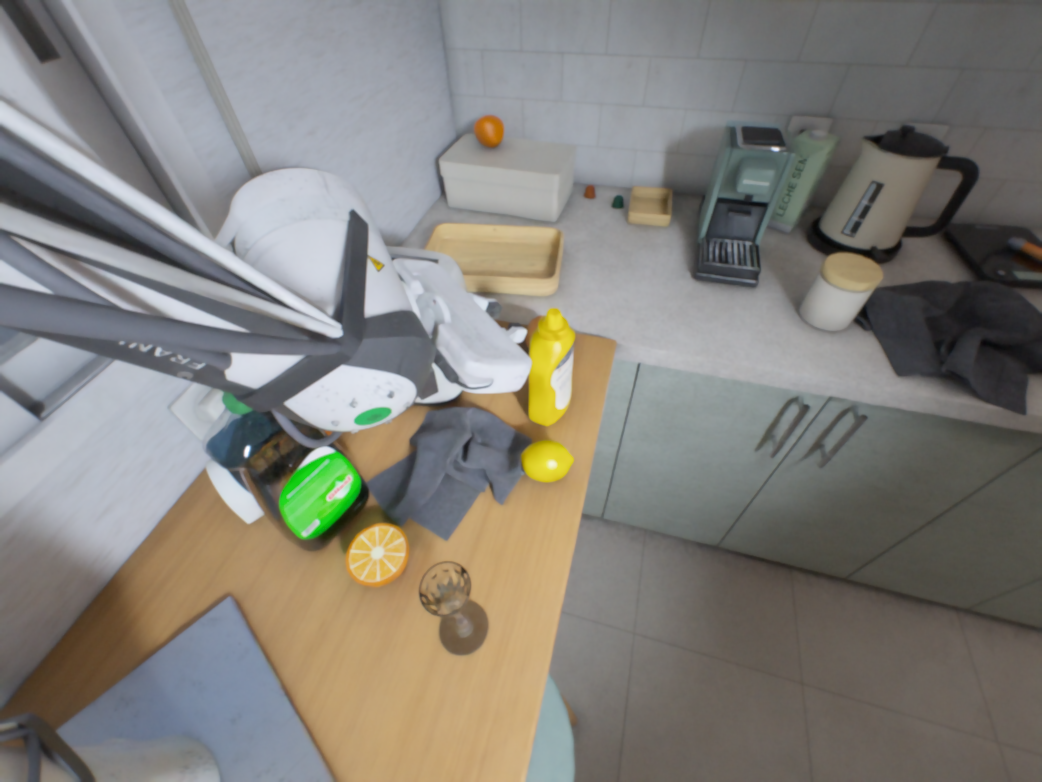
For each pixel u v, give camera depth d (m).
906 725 1.167
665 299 0.921
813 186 0.992
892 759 1.125
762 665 1.264
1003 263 0.924
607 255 1.031
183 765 0.409
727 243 0.986
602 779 1.118
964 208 1.057
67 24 0.458
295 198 0.276
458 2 1.039
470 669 0.490
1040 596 1.111
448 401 0.721
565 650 1.303
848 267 0.789
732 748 1.148
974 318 0.820
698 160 1.140
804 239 1.047
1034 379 0.754
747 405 0.919
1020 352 0.773
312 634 0.518
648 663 1.276
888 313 0.809
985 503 0.933
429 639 0.510
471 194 1.146
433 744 0.449
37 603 0.497
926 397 0.740
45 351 0.502
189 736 0.452
